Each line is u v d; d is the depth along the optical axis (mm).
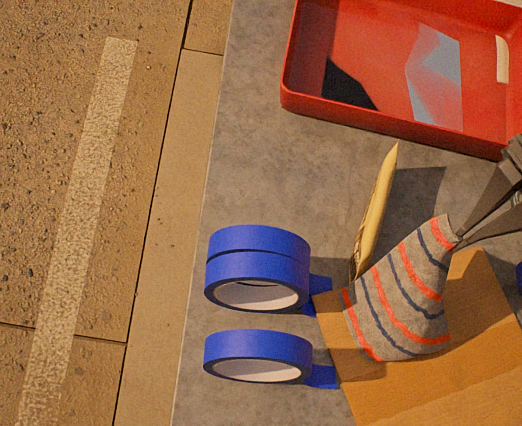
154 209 1432
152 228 1414
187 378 681
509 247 802
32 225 1375
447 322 745
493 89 888
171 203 1443
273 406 683
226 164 788
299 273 654
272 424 675
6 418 1214
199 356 692
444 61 894
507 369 733
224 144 798
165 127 1528
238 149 798
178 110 1539
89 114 1500
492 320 754
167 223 1423
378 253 771
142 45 1598
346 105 785
